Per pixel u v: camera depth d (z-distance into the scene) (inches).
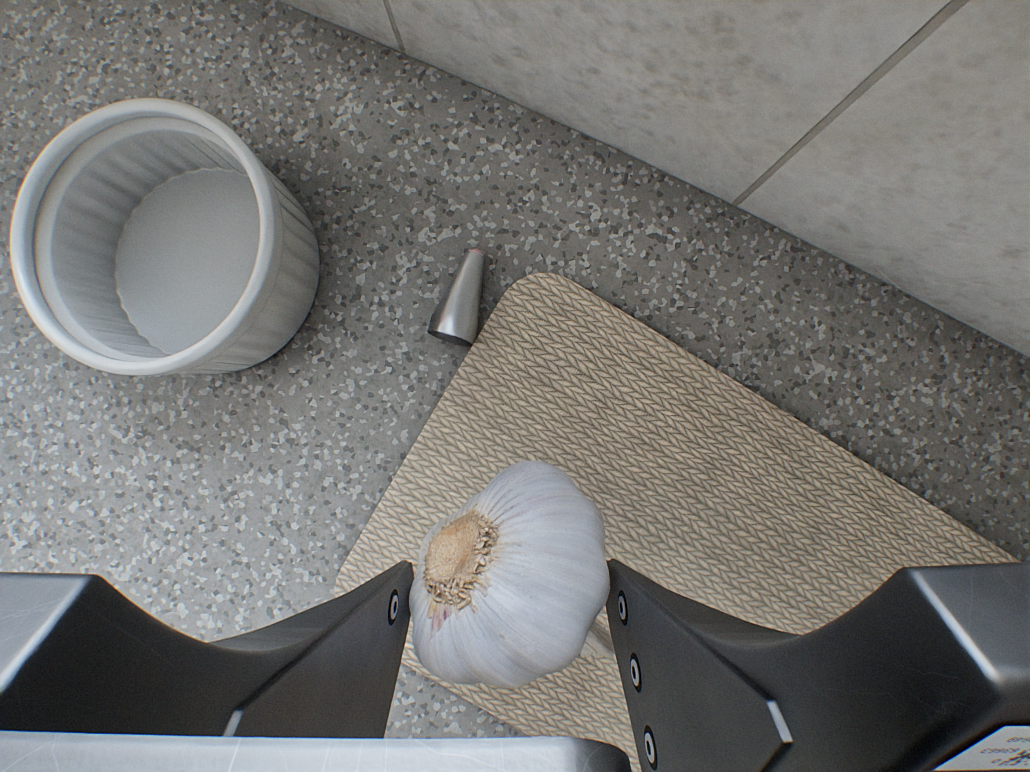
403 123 8.02
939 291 7.60
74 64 7.94
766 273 8.09
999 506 8.11
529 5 5.83
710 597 7.85
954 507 8.10
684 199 8.08
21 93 7.91
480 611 4.65
